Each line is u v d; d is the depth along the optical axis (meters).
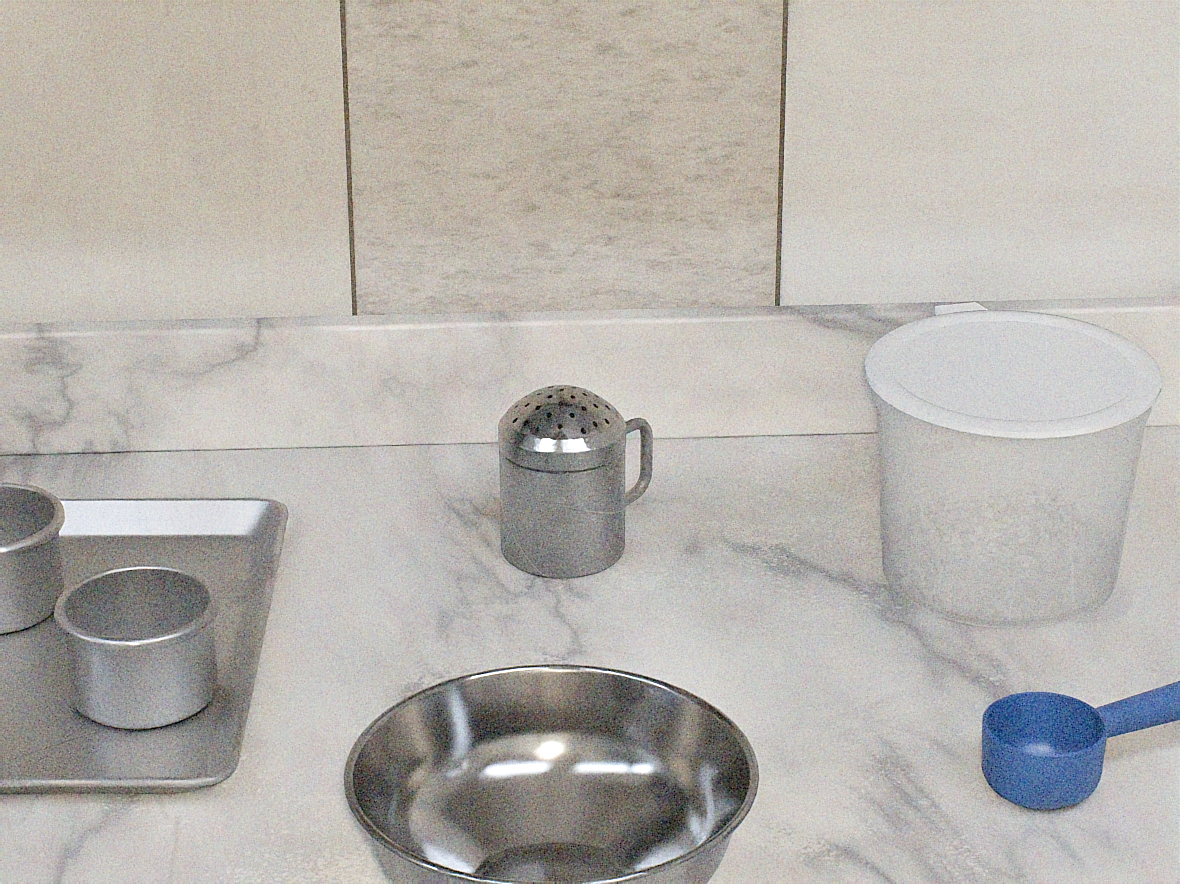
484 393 1.737
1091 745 1.406
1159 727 1.457
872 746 1.441
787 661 1.517
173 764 1.422
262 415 1.736
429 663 1.516
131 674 1.433
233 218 1.715
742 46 1.686
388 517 1.666
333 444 1.747
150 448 1.741
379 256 1.730
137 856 1.355
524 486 1.579
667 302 1.754
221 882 1.336
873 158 1.720
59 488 1.700
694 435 1.757
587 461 1.568
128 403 1.728
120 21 1.659
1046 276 1.760
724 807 1.313
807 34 1.685
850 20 1.682
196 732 1.449
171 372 1.720
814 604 1.573
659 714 1.357
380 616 1.561
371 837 1.274
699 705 1.341
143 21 1.659
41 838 1.369
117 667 1.432
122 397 1.726
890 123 1.711
